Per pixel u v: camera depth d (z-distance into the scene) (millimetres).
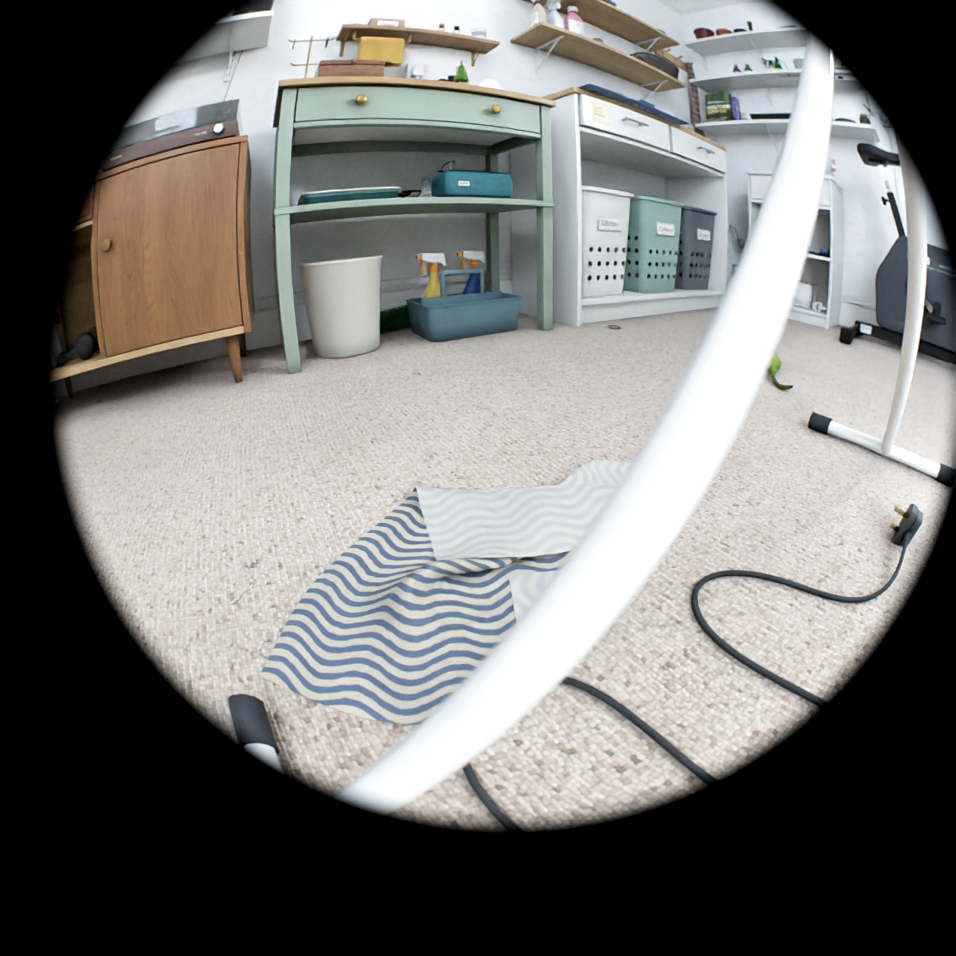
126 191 557
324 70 793
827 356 1091
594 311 1494
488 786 154
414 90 923
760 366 99
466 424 697
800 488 452
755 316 100
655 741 177
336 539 405
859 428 592
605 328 1409
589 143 1412
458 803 138
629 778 151
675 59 1876
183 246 704
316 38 991
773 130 1675
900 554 270
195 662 200
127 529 332
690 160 1616
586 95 1176
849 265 1584
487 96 1037
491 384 884
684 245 1759
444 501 470
